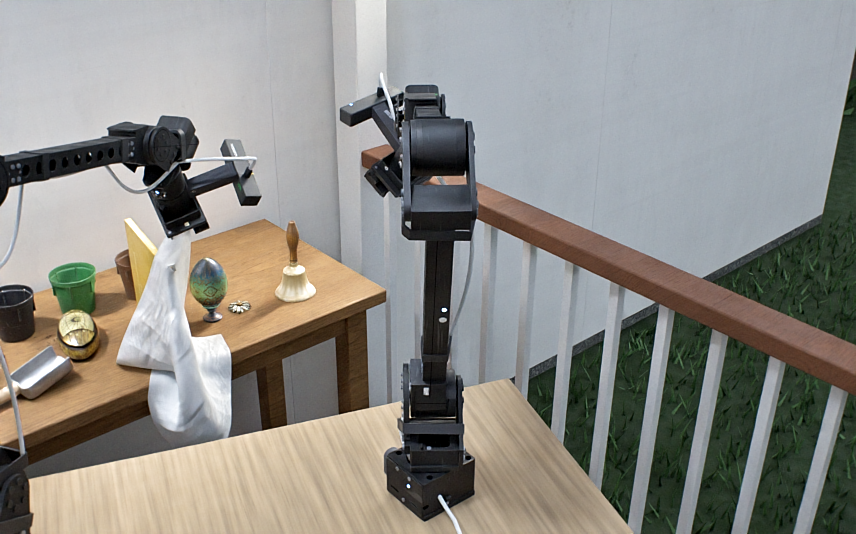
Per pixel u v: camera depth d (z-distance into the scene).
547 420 3.071
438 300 1.193
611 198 3.207
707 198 3.626
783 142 3.872
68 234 1.976
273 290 1.964
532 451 1.491
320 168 2.352
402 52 2.387
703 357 3.393
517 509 1.374
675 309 1.683
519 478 1.434
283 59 2.167
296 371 2.547
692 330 3.556
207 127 2.102
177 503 1.383
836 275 3.938
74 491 1.404
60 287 1.820
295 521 1.352
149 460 1.470
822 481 1.597
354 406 2.077
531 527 1.341
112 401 1.626
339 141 2.323
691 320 3.620
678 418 3.076
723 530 2.617
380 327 2.543
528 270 1.994
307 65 2.216
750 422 3.053
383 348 2.580
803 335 1.540
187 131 1.510
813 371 1.500
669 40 3.103
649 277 1.716
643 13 2.962
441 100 1.510
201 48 2.022
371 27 2.164
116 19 1.875
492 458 1.476
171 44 1.973
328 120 2.314
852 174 4.927
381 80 1.583
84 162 1.270
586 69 2.879
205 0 1.987
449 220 1.089
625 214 3.297
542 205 2.977
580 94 2.903
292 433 1.532
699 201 3.594
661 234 3.499
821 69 3.869
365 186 2.328
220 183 1.562
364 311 1.991
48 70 1.823
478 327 2.988
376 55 2.203
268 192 2.276
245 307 1.889
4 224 1.877
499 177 2.797
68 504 1.378
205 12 1.997
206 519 1.354
